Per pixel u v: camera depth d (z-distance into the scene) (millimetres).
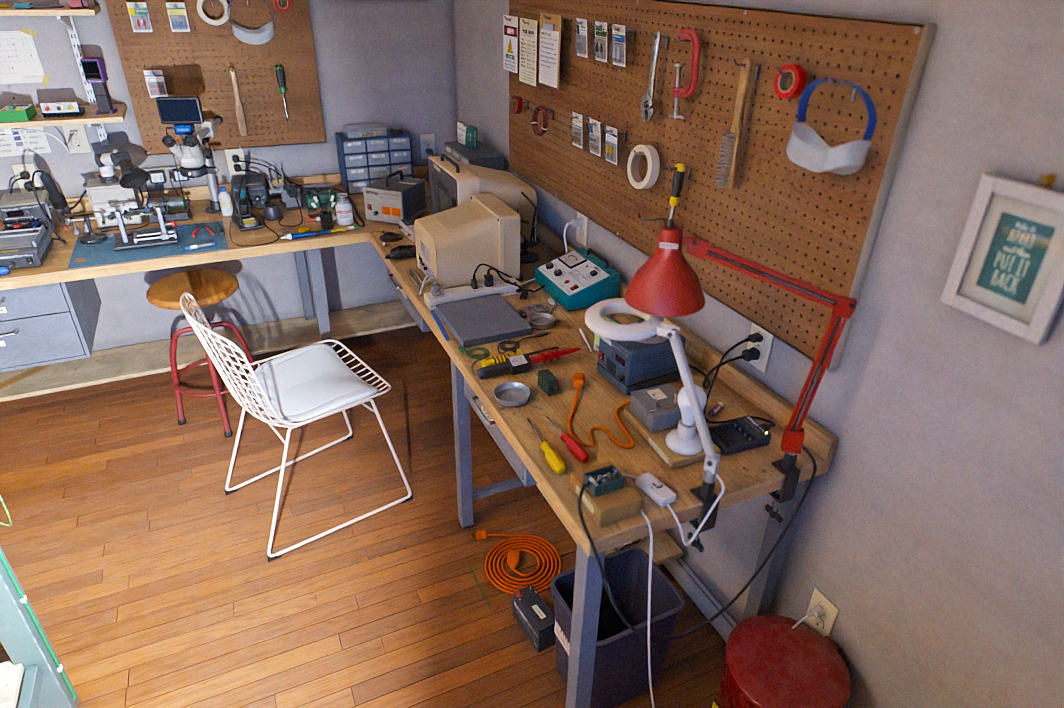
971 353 1125
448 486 2499
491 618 2001
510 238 2111
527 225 2294
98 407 2880
